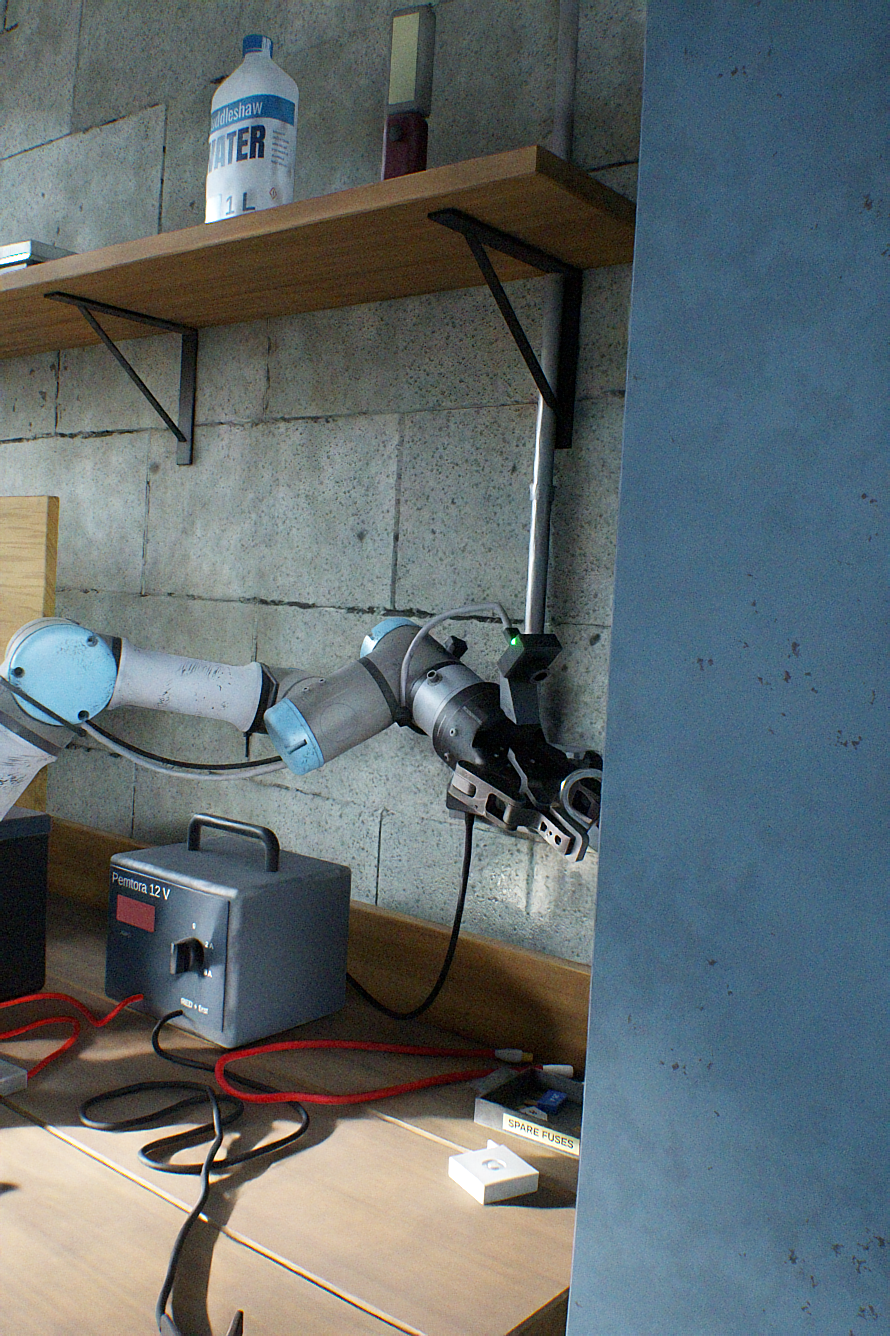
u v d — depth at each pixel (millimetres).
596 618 1133
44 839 1213
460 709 878
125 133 1613
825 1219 527
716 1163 562
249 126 1219
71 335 1588
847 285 528
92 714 852
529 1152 930
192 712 1006
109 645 969
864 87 522
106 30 1649
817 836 533
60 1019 1143
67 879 1592
